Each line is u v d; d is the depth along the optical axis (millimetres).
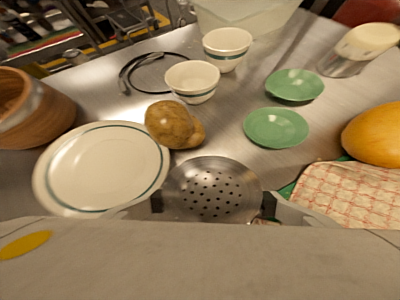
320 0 277
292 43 247
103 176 172
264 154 174
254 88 214
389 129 125
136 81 234
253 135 174
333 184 152
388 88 200
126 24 1190
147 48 265
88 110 217
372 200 144
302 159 169
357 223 136
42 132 175
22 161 190
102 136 189
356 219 138
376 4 264
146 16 1705
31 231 50
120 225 53
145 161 175
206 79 193
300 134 165
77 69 254
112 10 1396
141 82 233
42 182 162
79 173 175
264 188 160
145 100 218
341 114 189
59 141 181
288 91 204
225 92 215
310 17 271
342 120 186
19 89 209
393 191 146
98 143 189
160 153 169
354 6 285
